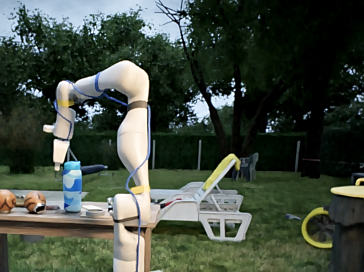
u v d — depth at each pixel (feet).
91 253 10.080
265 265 9.212
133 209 3.015
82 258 9.479
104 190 27.107
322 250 10.329
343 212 4.910
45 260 9.662
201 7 34.087
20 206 4.941
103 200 21.539
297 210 18.497
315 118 41.222
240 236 11.926
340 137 47.294
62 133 4.214
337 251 5.165
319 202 21.440
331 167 48.784
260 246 11.123
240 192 26.885
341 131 45.988
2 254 5.643
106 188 28.521
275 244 11.380
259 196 24.427
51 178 37.850
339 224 4.980
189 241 11.623
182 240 11.971
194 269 8.971
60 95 4.031
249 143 42.099
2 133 41.262
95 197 23.095
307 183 35.561
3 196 4.294
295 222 15.132
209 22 34.003
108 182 34.222
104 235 4.198
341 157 46.824
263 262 9.359
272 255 10.216
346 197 4.858
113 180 37.315
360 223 4.693
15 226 4.382
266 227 13.528
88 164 66.541
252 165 37.862
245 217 11.793
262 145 60.581
